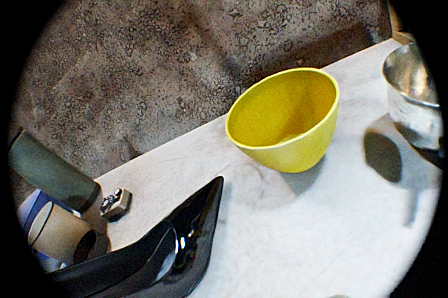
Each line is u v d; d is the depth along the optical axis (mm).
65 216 287
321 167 181
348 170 165
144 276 179
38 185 314
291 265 141
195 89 863
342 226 140
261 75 771
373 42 676
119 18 707
